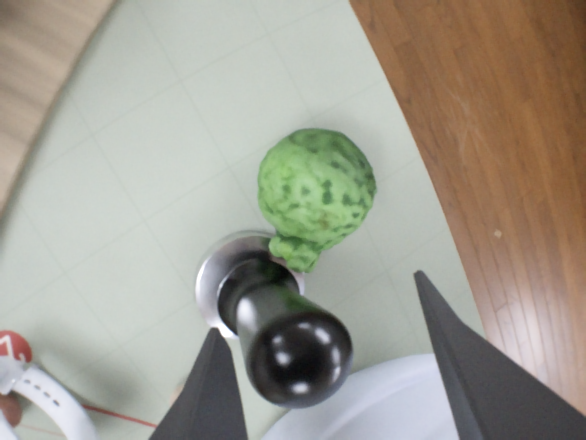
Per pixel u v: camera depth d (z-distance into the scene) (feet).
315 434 0.743
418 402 0.725
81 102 0.698
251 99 0.784
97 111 0.710
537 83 4.368
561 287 5.165
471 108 4.170
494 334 4.933
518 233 4.702
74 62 0.642
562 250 5.018
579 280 5.270
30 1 0.586
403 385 0.788
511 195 4.553
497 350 0.337
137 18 0.693
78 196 0.731
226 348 0.502
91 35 0.646
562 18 4.314
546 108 4.475
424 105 4.009
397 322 0.981
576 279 5.241
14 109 0.620
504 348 5.052
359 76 0.832
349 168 0.678
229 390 0.473
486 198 4.452
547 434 0.256
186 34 0.725
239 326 0.658
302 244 0.737
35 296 0.742
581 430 0.245
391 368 0.822
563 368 5.611
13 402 0.724
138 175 0.756
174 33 0.718
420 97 3.980
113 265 0.775
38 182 0.704
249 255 0.811
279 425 0.861
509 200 4.558
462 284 1.015
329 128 0.838
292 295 0.642
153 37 0.710
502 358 0.328
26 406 0.775
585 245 5.161
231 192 0.811
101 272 0.771
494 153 4.366
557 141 4.623
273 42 0.772
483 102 4.198
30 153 0.682
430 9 3.818
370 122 0.859
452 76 4.033
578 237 5.081
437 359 0.440
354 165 0.685
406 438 0.667
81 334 0.782
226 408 0.453
